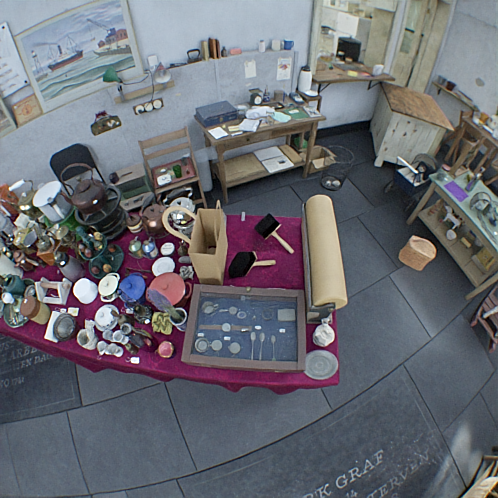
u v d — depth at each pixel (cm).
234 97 210.5
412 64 292.8
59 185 108.1
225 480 118.4
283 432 135.5
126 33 134.7
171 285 101.9
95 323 101.8
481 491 70.5
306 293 102.4
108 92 159.5
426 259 181.9
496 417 113.7
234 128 188.5
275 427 137.6
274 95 214.6
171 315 93.2
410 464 111.7
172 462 124.5
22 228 128.8
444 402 132.3
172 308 93.0
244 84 203.2
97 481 111.1
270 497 110.9
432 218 202.1
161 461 124.5
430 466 107.2
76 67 135.5
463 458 103.4
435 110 221.7
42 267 121.2
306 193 250.8
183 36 157.9
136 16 130.4
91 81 148.4
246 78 199.0
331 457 123.4
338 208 238.6
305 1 160.5
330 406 143.3
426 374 146.7
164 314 103.2
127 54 146.5
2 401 133.1
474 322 149.4
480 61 196.4
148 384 154.1
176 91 184.5
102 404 144.0
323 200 107.4
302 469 120.6
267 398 148.6
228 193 253.4
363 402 142.0
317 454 125.5
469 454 103.8
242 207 241.9
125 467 119.9
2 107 122.0
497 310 140.6
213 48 166.6
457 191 166.8
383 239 216.2
